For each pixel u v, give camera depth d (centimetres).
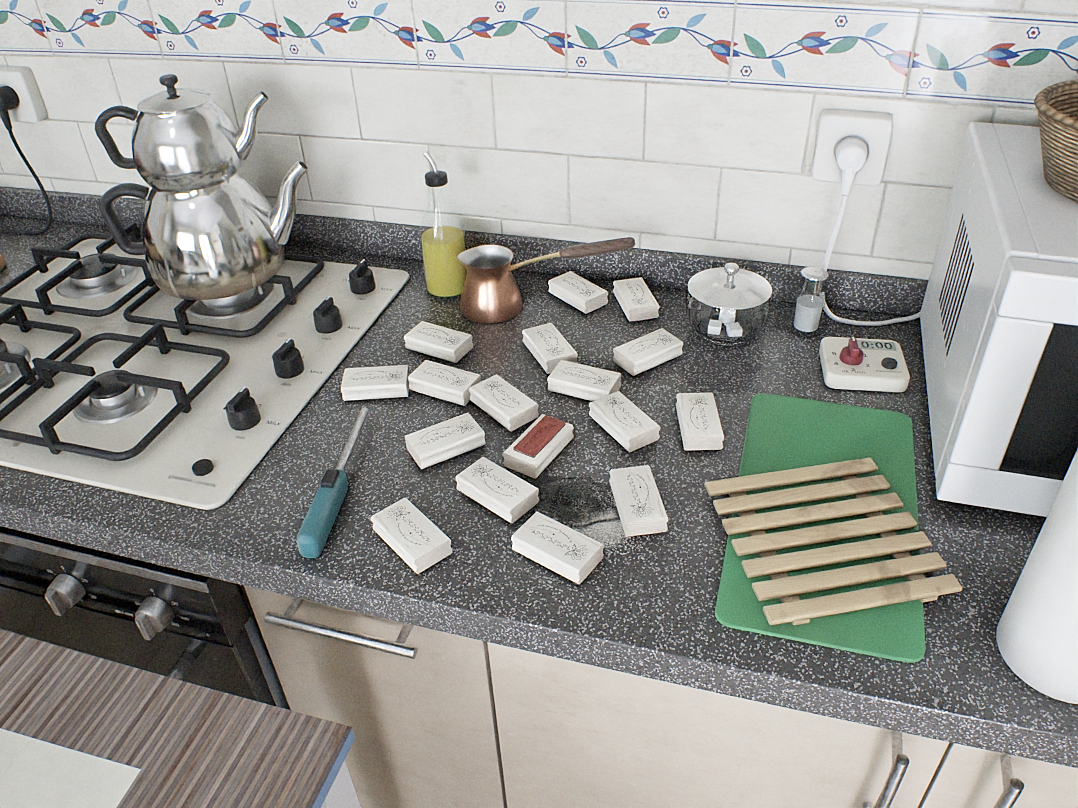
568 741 92.8
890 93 98.6
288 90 120.7
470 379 101.0
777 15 97.1
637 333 111.8
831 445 92.4
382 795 114.6
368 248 131.2
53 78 130.8
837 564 79.1
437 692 94.4
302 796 69.2
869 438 93.1
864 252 111.0
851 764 81.2
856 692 68.9
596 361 107.1
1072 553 60.9
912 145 101.3
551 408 99.9
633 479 86.3
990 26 91.5
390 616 81.0
